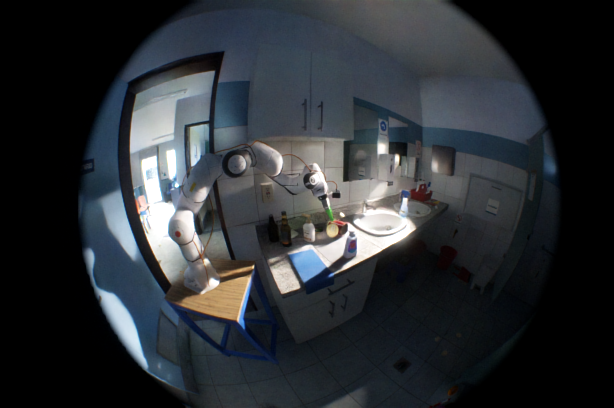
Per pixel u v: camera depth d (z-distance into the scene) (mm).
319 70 643
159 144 3677
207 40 357
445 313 916
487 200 1046
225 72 562
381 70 1111
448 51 572
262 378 519
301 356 769
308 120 719
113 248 211
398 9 311
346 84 750
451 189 1572
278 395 395
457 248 1538
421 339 754
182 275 541
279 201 1022
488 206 1038
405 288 1395
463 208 1376
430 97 1443
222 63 520
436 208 1438
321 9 478
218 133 693
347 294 862
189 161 2087
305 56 573
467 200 1306
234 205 869
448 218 1664
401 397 281
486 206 1065
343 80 732
